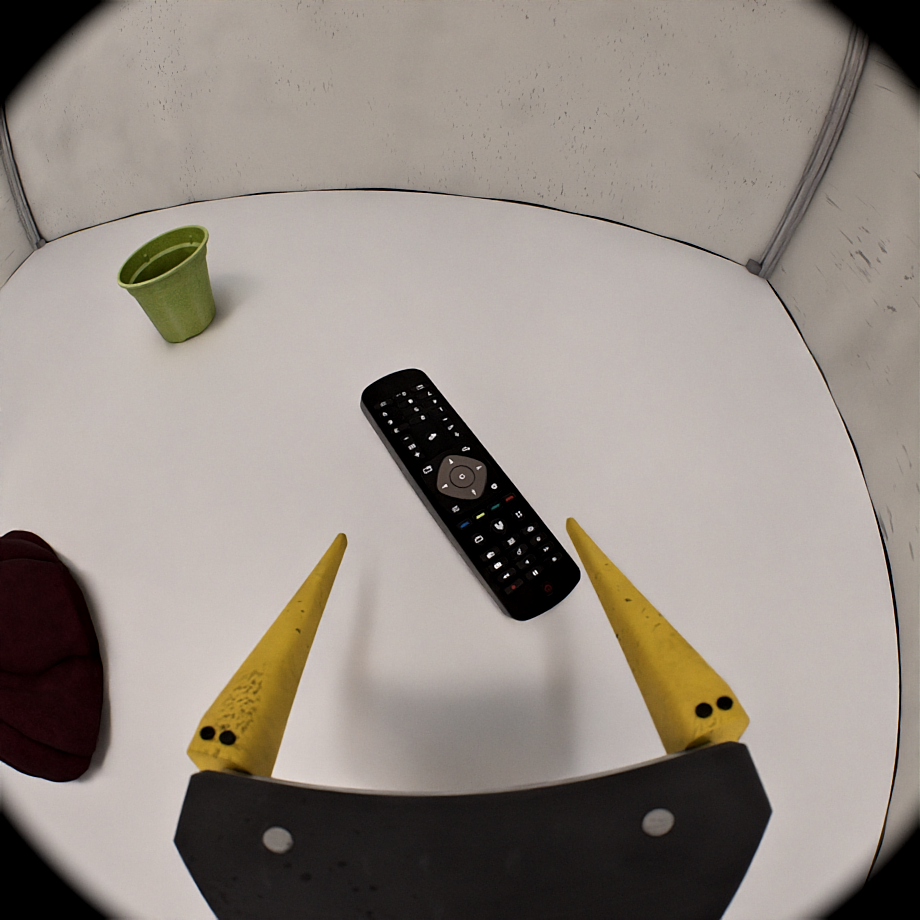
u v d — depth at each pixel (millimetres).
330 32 294
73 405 277
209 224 448
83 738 126
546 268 420
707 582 251
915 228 197
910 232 207
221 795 53
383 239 427
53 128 270
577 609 237
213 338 329
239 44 283
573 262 434
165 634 199
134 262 273
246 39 279
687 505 282
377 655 214
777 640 228
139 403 285
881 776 145
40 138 271
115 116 317
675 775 56
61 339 323
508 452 291
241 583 225
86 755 125
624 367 349
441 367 327
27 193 360
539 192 498
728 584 251
